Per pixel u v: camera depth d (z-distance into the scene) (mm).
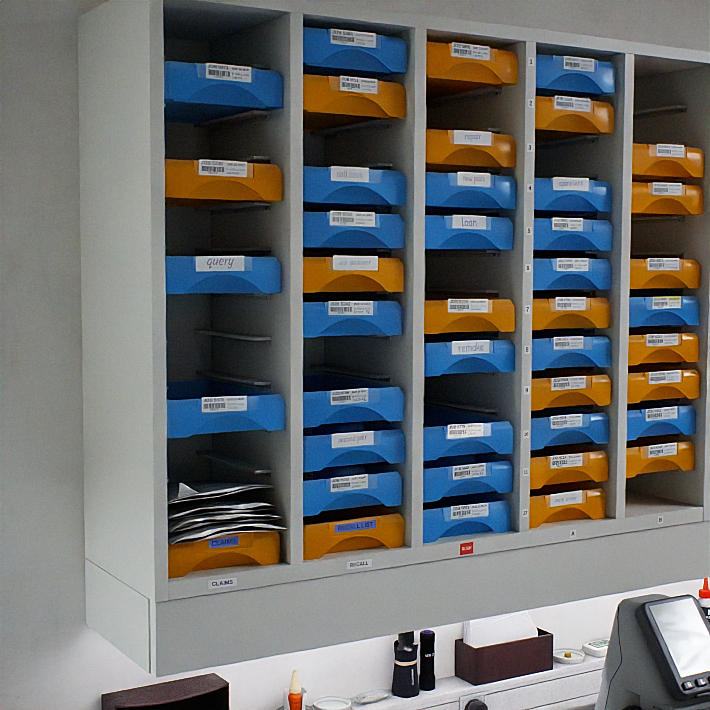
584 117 1883
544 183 1851
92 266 1710
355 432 1704
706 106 2014
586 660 2235
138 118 1538
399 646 2048
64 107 1728
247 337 1679
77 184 1745
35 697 1764
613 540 1956
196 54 1805
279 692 1973
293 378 1632
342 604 1700
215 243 1822
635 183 1947
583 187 1892
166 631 1566
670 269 1994
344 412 1705
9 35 1682
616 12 2243
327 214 1657
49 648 1770
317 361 1946
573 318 1913
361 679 2053
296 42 1601
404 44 1699
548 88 1858
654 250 2128
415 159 1709
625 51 1895
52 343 1742
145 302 1540
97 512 1729
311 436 1673
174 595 1564
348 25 1683
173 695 1823
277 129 1636
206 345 1845
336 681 2027
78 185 1746
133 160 1558
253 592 1627
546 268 1858
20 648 1748
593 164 1967
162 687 1843
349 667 2039
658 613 1855
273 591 1642
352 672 2042
